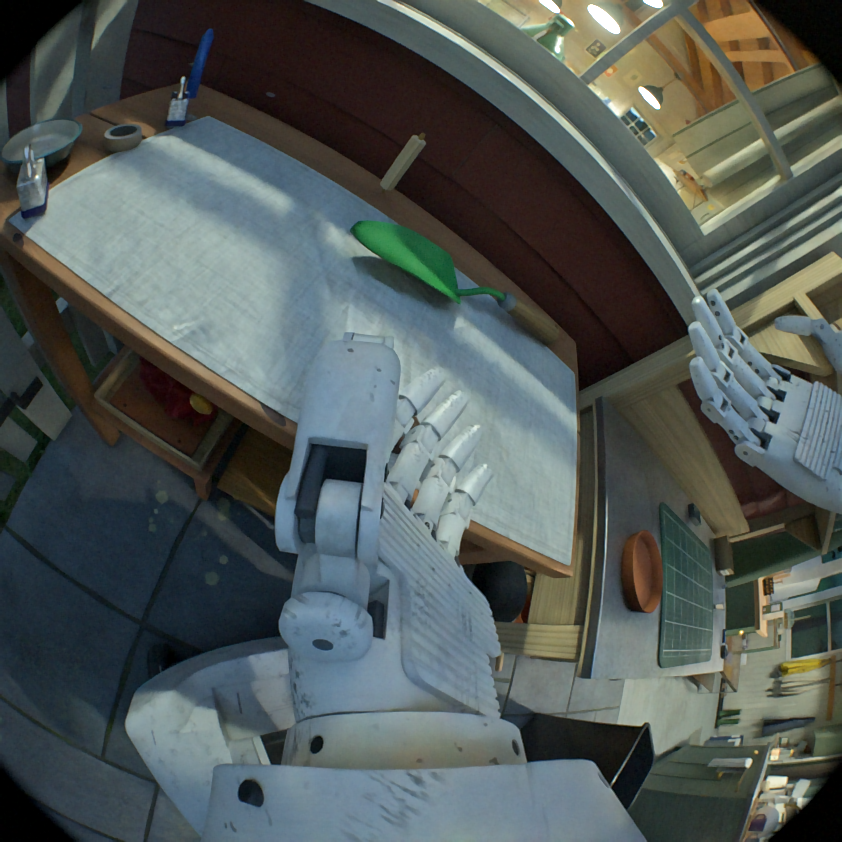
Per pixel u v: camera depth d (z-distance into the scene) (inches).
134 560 24.17
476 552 14.90
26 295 8.33
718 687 98.56
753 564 31.46
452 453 7.14
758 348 11.90
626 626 13.55
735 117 10.52
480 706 2.56
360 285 11.44
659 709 62.11
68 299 6.09
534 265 18.31
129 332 6.59
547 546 12.03
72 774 9.43
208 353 7.63
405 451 6.37
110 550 22.99
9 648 11.88
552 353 17.70
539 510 12.46
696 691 80.35
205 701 14.67
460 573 4.53
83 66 5.16
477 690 2.73
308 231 11.02
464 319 14.10
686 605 18.84
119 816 9.64
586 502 18.02
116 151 7.03
